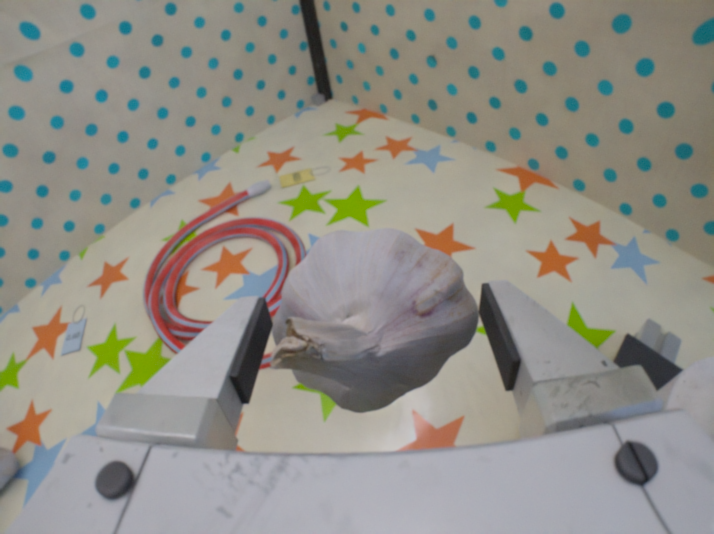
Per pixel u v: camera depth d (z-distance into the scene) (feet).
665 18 0.825
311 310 0.317
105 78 1.361
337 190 1.664
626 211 1.322
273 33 1.829
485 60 1.392
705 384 0.527
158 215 1.753
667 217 1.178
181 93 1.669
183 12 1.438
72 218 1.567
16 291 1.487
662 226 1.217
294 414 1.037
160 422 0.211
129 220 1.772
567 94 1.222
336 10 1.760
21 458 0.998
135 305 1.386
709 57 0.810
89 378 1.187
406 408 1.008
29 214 1.392
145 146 1.680
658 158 1.081
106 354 1.249
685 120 0.934
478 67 1.441
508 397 0.981
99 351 1.261
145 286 1.384
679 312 1.033
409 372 0.312
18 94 1.146
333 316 0.310
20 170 1.280
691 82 0.866
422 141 1.844
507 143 1.597
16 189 1.301
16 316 1.453
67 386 1.173
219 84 1.789
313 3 1.814
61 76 1.223
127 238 1.677
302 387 1.089
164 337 1.175
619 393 0.190
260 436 1.005
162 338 1.177
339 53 1.982
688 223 1.116
